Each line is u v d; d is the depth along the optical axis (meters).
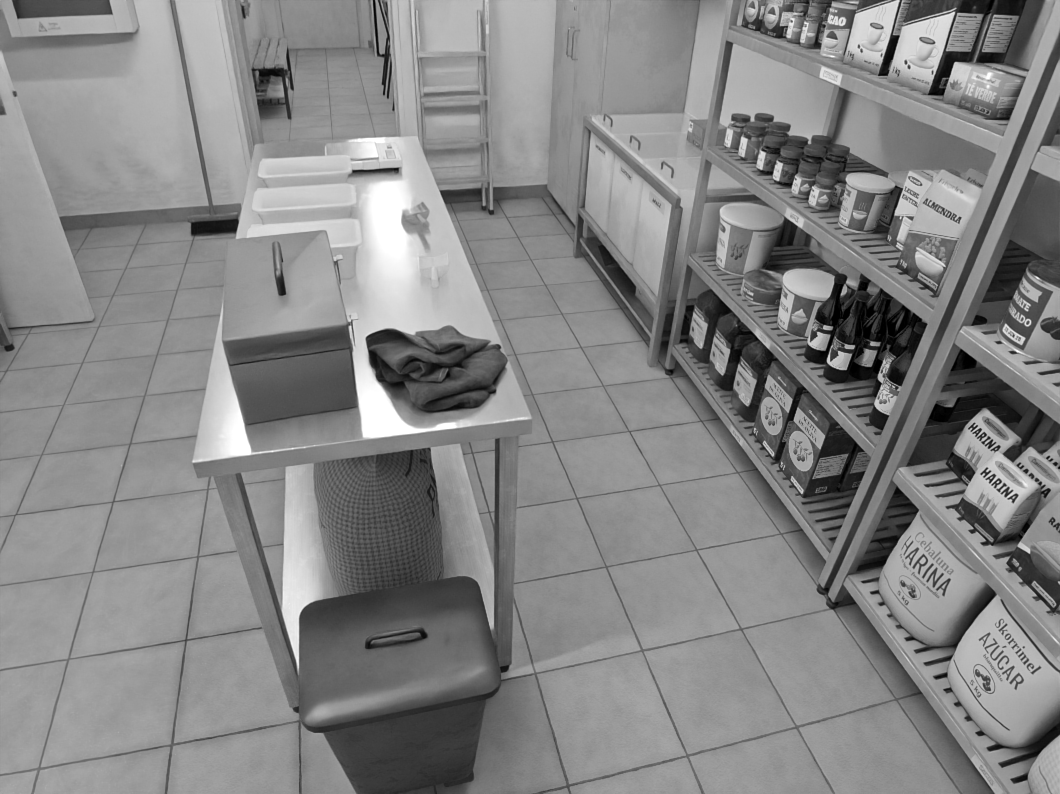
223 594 1.999
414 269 1.787
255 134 4.113
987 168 1.908
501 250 3.903
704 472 2.492
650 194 2.845
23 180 2.745
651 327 3.052
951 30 1.426
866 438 1.796
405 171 2.373
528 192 4.530
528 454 2.538
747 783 1.622
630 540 2.224
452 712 1.344
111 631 1.883
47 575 2.022
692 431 2.676
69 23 3.267
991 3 1.425
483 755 1.658
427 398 1.298
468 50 3.945
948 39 1.437
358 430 1.268
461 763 1.514
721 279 2.474
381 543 1.541
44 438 2.508
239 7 4.171
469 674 1.311
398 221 2.029
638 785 1.612
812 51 1.866
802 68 1.853
